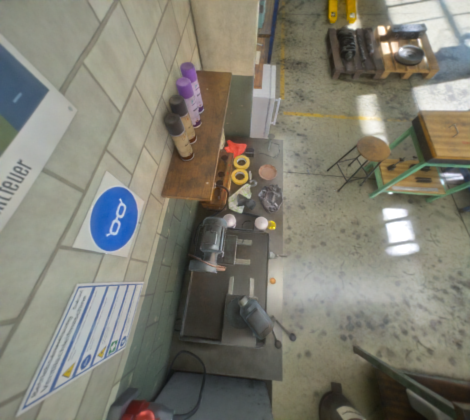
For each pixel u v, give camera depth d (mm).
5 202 288
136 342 687
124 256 571
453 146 1563
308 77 3229
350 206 2301
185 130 727
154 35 646
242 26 987
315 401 1611
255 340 911
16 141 295
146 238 694
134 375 700
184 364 1017
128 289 603
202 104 935
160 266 833
